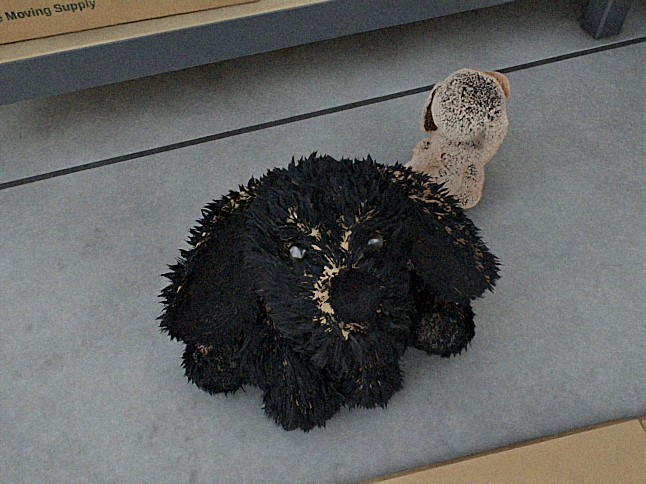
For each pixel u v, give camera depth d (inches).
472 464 14.78
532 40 28.16
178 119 24.74
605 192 21.62
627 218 20.79
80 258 20.01
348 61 27.28
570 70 26.54
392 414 16.29
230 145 23.62
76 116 24.99
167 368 17.30
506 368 17.13
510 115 24.56
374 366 15.52
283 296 12.01
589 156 22.87
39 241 20.53
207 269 13.67
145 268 19.69
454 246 14.47
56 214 21.34
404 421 16.15
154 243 20.38
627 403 16.40
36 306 18.78
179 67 21.74
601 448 14.99
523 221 20.77
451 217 13.87
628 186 21.80
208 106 25.28
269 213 12.35
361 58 27.42
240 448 15.74
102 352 17.67
